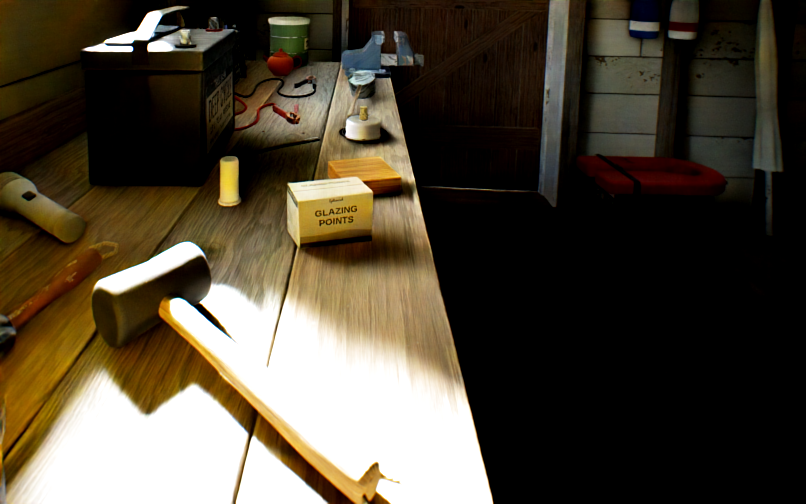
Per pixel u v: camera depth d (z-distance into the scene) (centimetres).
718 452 129.7
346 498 31.0
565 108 253.3
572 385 150.1
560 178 257.8
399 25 275.8
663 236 212.6
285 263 55.7
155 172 74.2
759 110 240.0
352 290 51.1
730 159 253.7
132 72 72.7
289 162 84.5
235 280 52.5
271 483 31.9
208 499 30.9
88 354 42.3
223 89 87.8
